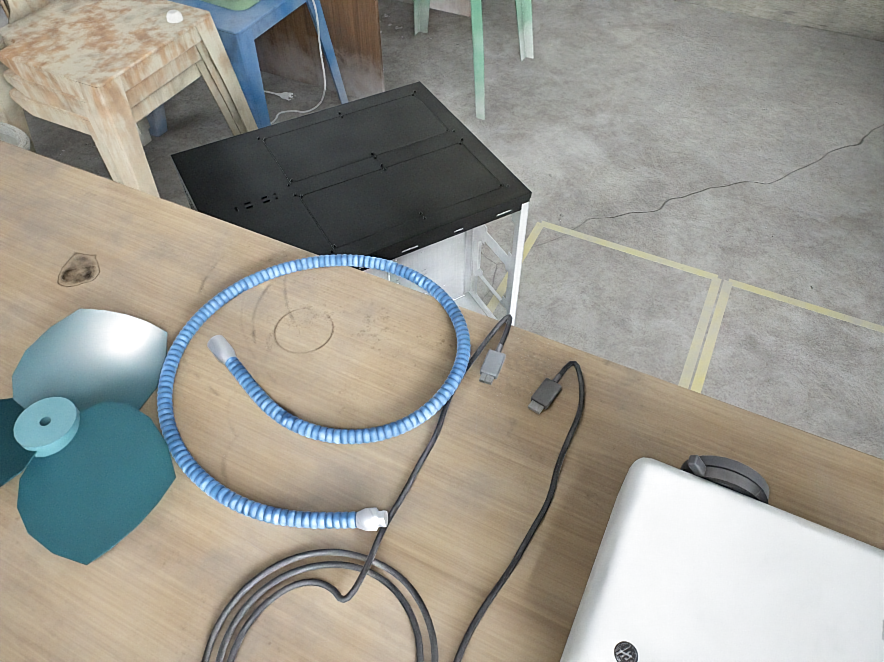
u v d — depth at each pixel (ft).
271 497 2.018
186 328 2.383
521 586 1.847
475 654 1.735
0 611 1.806
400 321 2.466
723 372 5.382
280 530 1.951
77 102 5.095
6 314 2.491
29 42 5.218
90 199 2.919
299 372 2.317
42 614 1.801
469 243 5.229
